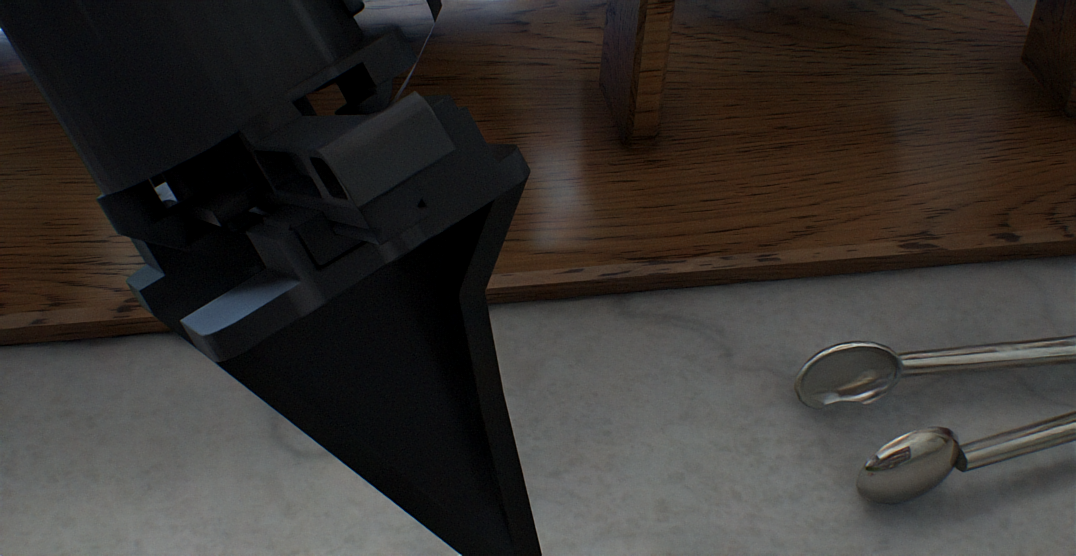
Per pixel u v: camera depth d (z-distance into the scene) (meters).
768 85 0.641
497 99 0.622
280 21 0.304
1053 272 0.582
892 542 0.481
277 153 0.303
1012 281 0.577
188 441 0.494
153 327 0.525
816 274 0.568
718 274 0.559
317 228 0.277
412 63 0.312
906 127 0.625
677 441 0.507
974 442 0.494
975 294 0.570
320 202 0.272
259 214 0.360
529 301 0.553
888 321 0.557
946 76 0.654
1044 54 0.645
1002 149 0.617
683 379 0.528
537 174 0.588
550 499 0.485
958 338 0.552
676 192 0.584
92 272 0.532
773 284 0.568
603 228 0.566
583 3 0.680
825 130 0.620
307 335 0.305
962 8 0.696
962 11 0.694
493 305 0.550
